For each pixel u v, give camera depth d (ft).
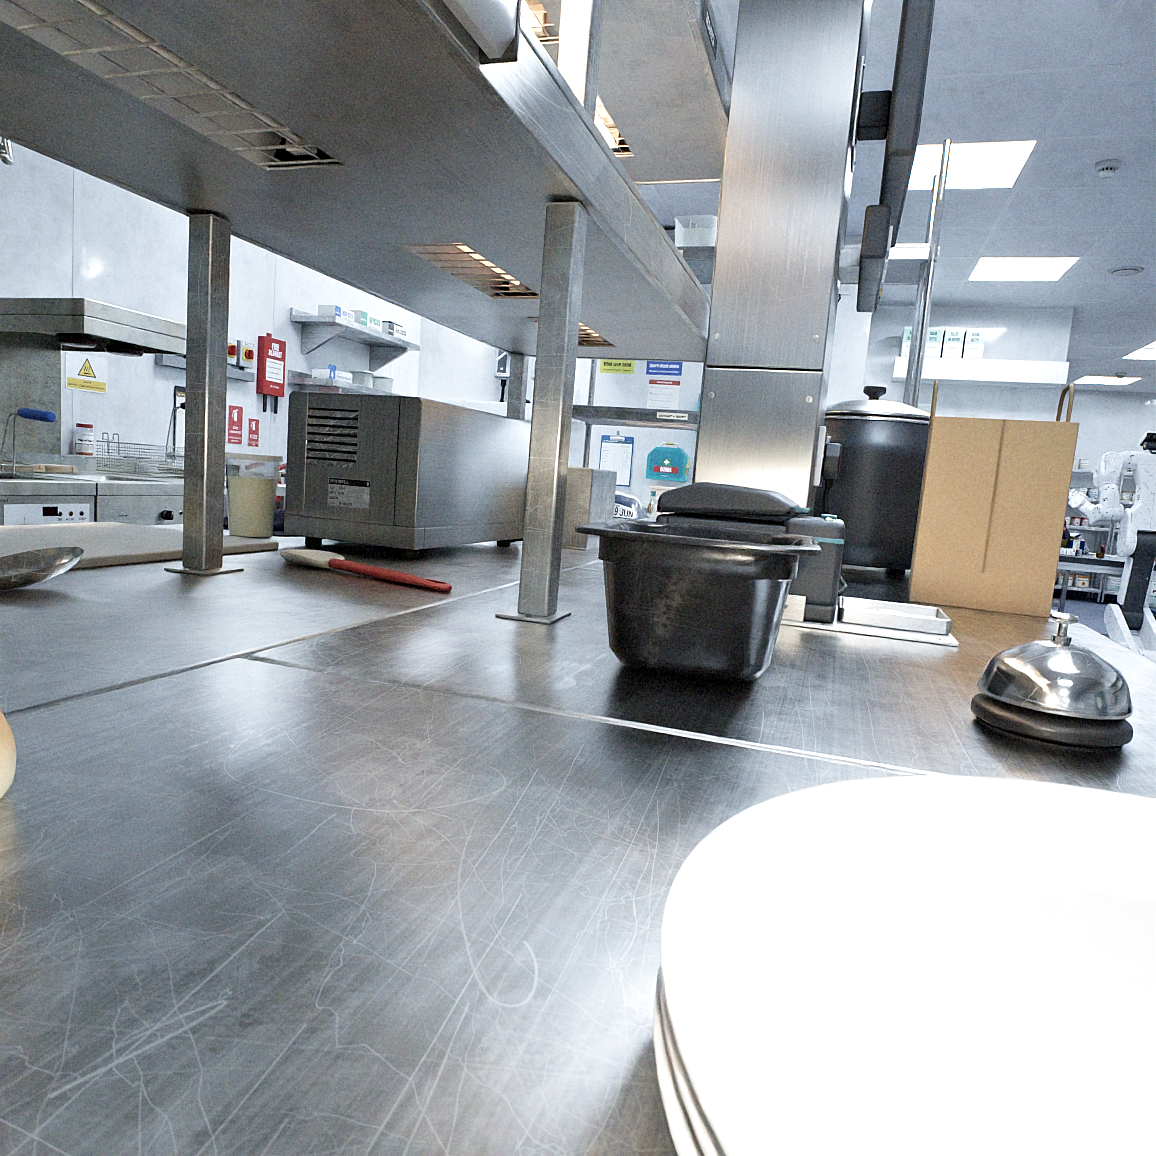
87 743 1.161
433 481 3.707
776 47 3.467
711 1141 0.416
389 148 2.012
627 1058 0.614
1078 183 12.590
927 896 0.743
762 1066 0.449
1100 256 16.018
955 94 10.180
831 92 3.417
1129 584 14.456
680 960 0.532
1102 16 8.320
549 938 0.766
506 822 1.013
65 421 10.751
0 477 7.736
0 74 1.751
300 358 15.167
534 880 0.874
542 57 1.844
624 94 3.914
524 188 2.223
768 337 3.596
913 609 2.973
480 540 4.228
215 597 2.379
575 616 2.543
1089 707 1.498
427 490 3.667
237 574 2.851
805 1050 0.477
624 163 4.773
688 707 1.603
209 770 1.100
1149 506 14.214
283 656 1.752
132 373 11.667
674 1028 0.470
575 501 4.866
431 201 2.394
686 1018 0.473
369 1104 0.550
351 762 1.172
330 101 1.769
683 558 1.727
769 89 3.493
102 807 0.963
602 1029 0.645
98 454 10.254
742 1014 0.494
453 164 2.086
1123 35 8.616
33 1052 0.571
